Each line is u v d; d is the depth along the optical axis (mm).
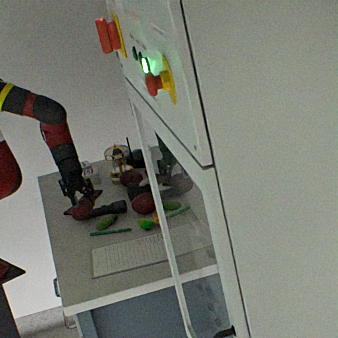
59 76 3717
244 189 1271
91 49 3708
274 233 1312
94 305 2344
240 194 1273
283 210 1301
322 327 1401
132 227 2767
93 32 3683
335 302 1389
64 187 2759
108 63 3750
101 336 2453
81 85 3756
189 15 1153
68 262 2603
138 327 2472
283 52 1207
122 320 2451
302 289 1363
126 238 2690
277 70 1215
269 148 1257
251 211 1288
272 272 1338
